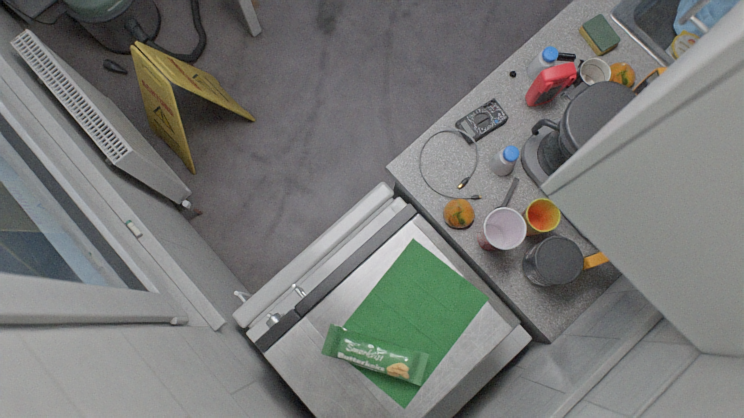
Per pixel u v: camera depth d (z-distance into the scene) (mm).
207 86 2223
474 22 2556
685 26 1708
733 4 1721
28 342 604
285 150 2453
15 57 1853
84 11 2203
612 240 786
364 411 1185
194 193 2420
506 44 2536
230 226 2394
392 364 1137
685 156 536
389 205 1542
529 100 1486
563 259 1323
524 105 1526
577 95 1214
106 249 1254
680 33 1719
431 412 1443
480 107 1501
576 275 1314
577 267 1319
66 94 1738
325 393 1192
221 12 2571
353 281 1234
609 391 930
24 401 521
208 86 2239
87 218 1267
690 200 579
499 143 1508
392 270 1237
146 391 762
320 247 1524
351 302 1226
